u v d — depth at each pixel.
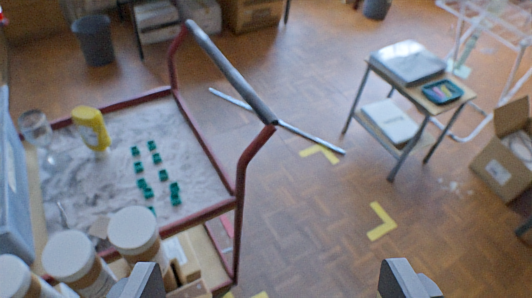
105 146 0.793
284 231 1.513
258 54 2.522
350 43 2.674
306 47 2.608
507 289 1.310
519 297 1.280
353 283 1.352
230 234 1.320
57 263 0.421
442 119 2.069
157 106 0.969
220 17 2.646
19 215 0.616
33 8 2.474
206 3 2.595
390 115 1.761
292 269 1.392
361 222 1.551
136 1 2.738
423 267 1.397
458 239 1.488
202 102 2.122
